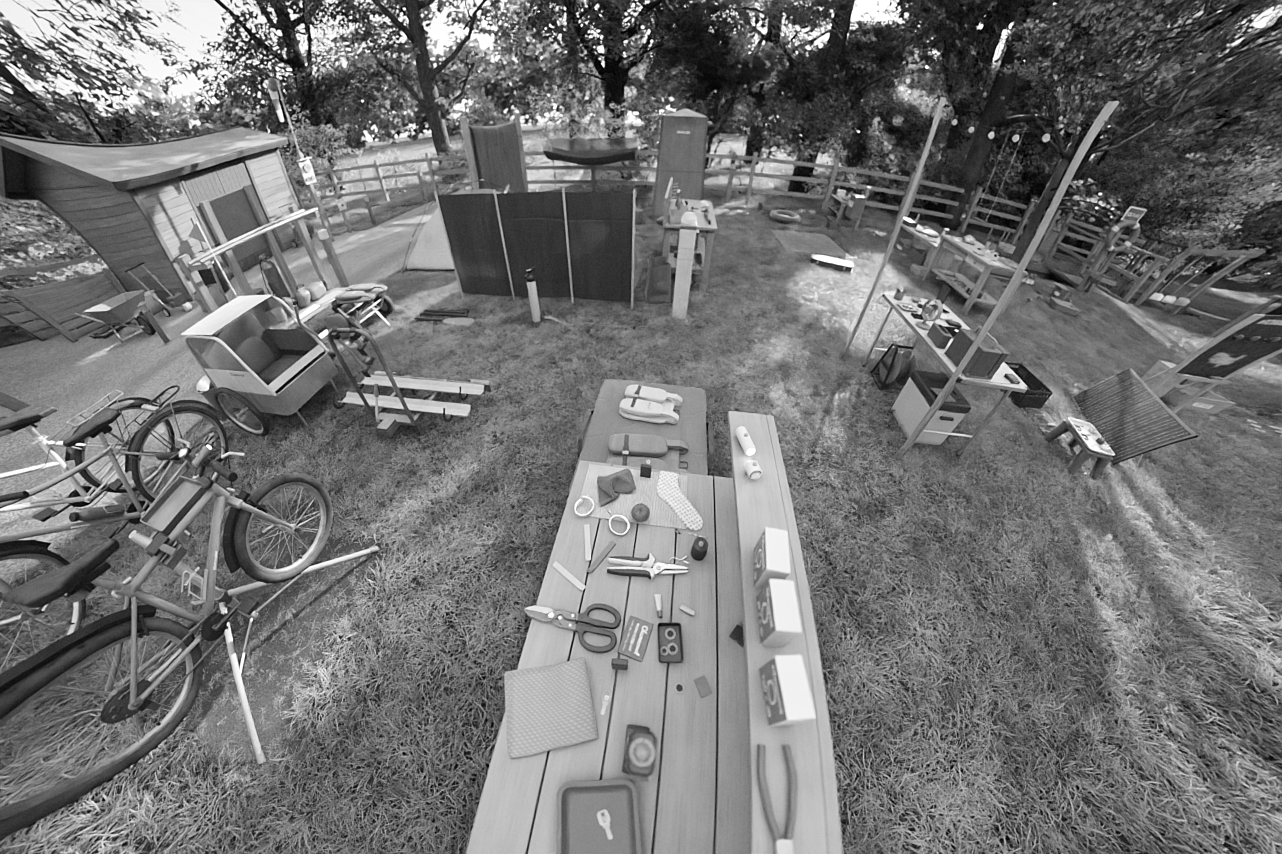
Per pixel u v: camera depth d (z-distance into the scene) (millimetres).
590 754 689
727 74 9452
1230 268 4549
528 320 3824
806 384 2968
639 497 1169
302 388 2493
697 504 1155
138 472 1608
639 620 893
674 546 1049
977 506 2070
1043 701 1236
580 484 1212
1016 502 2041
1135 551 1725
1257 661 1284
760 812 422
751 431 973
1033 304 4594
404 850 982
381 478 2248
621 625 888
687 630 878
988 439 2509
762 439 951
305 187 9334
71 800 684
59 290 3998
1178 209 6730
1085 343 3807
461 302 4111
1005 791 1051
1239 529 1796
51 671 640
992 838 951
